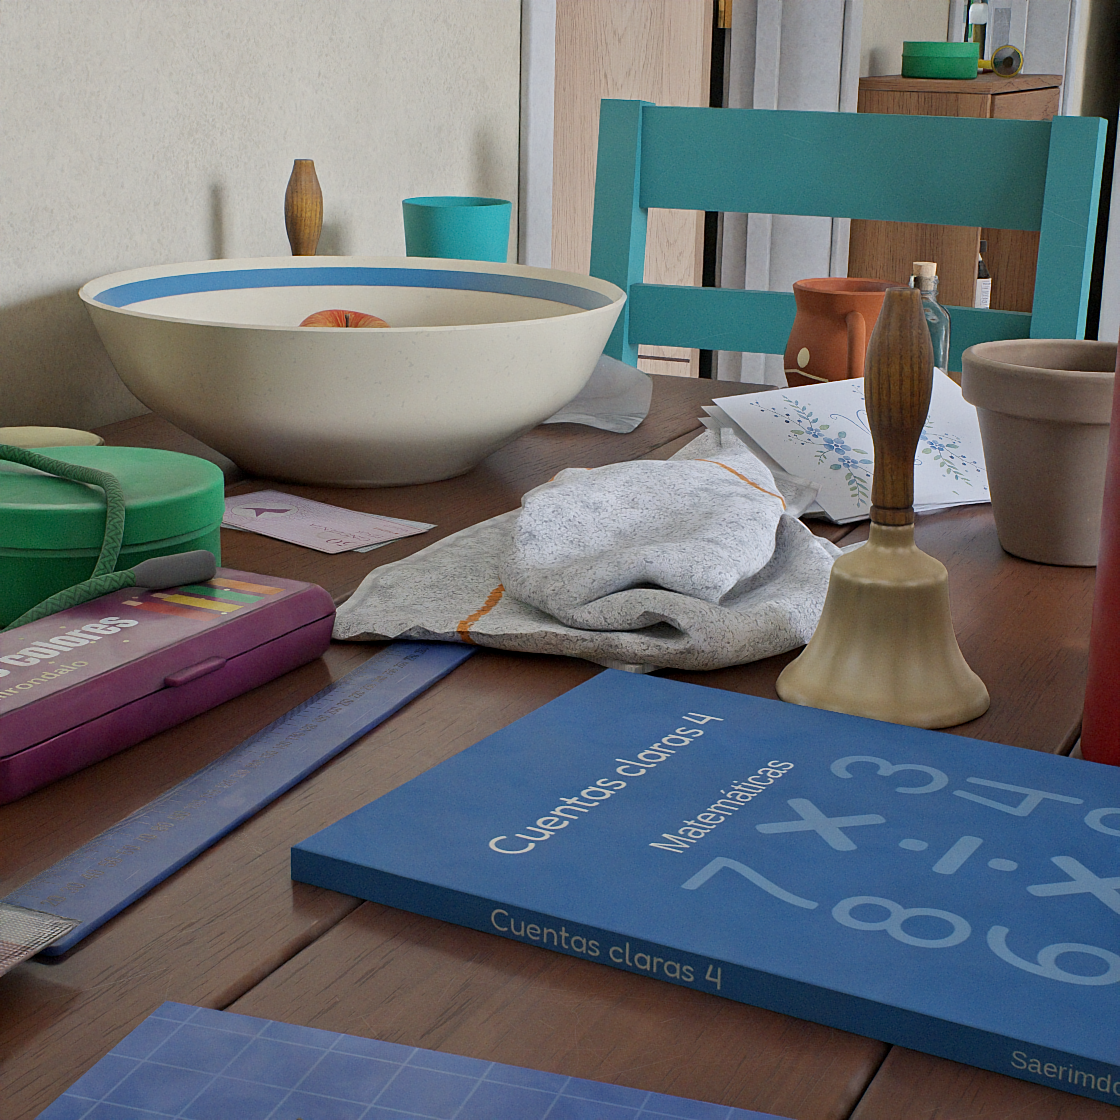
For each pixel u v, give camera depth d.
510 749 0.691
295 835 0.643
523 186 1.787
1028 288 3.101
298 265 1.288
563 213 2.757
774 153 1.583
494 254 1.410
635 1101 0.473
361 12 1.509
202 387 1.044
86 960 0.557
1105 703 0.704
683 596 0.804
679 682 0.764
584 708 0.733
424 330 1.011
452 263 1.290
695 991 0.546
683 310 1.622
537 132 1.787
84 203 1.239
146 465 0.913
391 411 1.036
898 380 0.743
